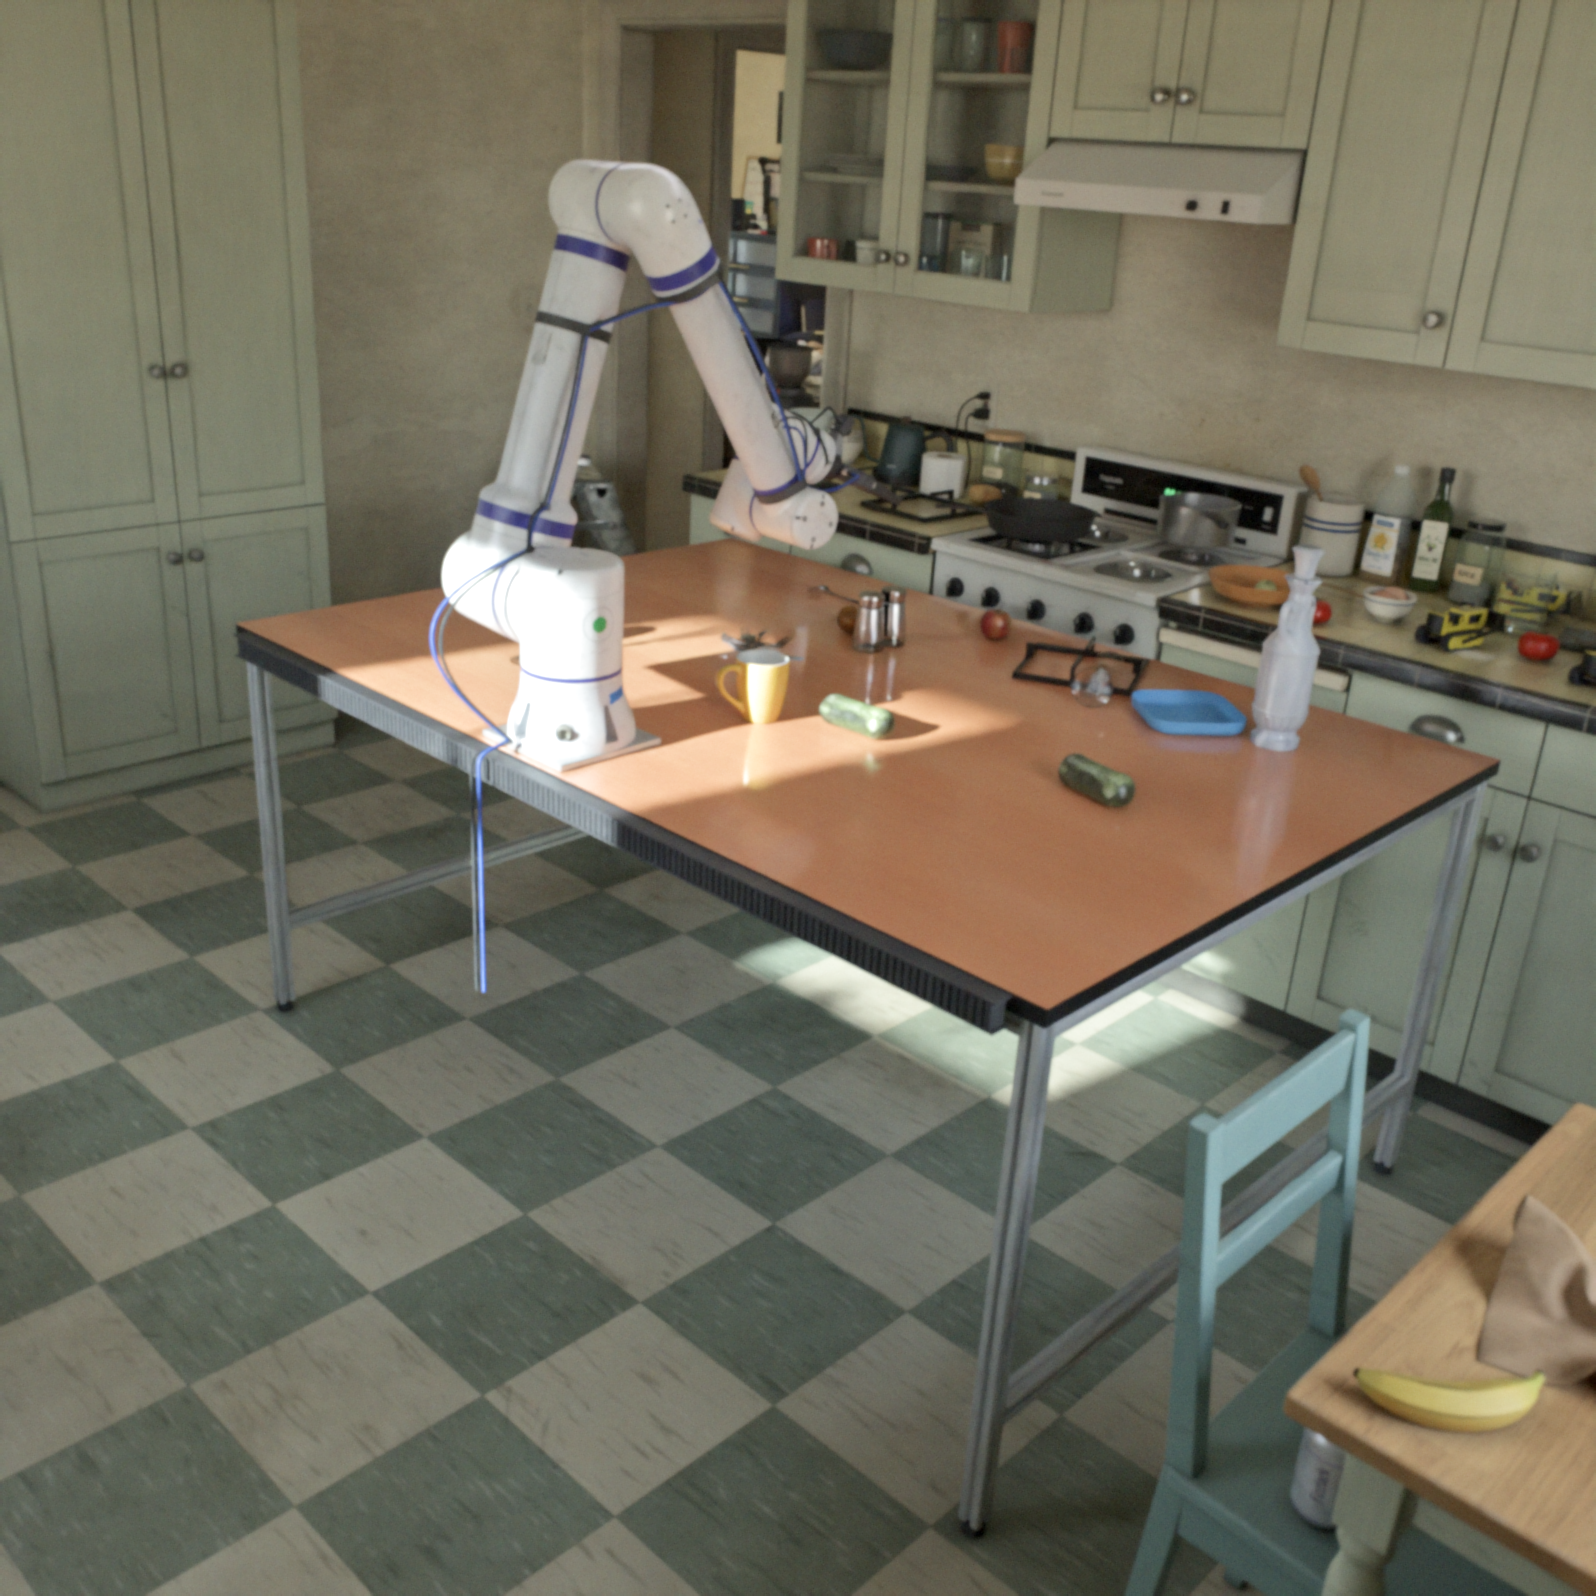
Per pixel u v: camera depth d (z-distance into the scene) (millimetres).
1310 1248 2774
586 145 5114
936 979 1888
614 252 2439
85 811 4204
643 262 2387
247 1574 2035
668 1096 3105
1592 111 2793
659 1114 3046
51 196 3714
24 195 3672
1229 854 2251
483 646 2963
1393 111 3028
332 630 3004
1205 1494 1664
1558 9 2792
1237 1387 2447
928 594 3490
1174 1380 1663
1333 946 3233
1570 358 2907
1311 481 3437
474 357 5067
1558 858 2870
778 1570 2086
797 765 2482
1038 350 4103
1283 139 3181
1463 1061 3097
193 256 3992
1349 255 3152
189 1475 2178
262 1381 2347
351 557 4969
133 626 4175
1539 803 2862
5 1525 2085
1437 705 2951
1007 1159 1928
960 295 3821
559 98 5001
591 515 5188
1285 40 3139
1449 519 3375
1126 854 2231
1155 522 3871
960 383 4302
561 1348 2445
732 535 4133
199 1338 2422
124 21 3704
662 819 2256
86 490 3979
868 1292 2603
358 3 4446
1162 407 3892
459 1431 2278
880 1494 2213
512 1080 3127
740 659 2649
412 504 5068
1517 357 2971
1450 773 2611
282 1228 2672
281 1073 3105
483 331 5062
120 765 4259
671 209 2323
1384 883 3120
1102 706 2835
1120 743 2659
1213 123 3275
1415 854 3061
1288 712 2634
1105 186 3349
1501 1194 1675
